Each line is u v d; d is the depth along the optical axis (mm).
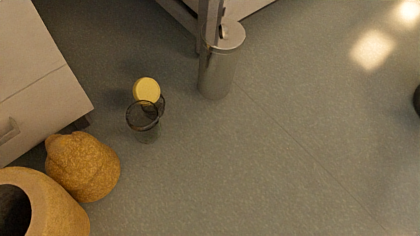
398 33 1011
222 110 752
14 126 441
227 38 569
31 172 383
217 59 590
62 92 508
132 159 658
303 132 738
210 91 714
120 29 877
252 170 670
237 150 694
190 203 618
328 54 901
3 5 310
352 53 917
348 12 1039
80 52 815
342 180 676
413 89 863
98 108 721
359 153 720
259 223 607
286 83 820
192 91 776
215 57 586
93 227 571
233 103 767
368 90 838
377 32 996
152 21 907
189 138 700
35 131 529
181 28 901
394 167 706
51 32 849
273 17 972
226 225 600
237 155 687
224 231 593
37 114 500
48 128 553
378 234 610
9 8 319
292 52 889
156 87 661
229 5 700
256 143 709
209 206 618
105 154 547
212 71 634
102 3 937
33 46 390
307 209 632
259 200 634
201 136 706
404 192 670
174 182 639
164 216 598
